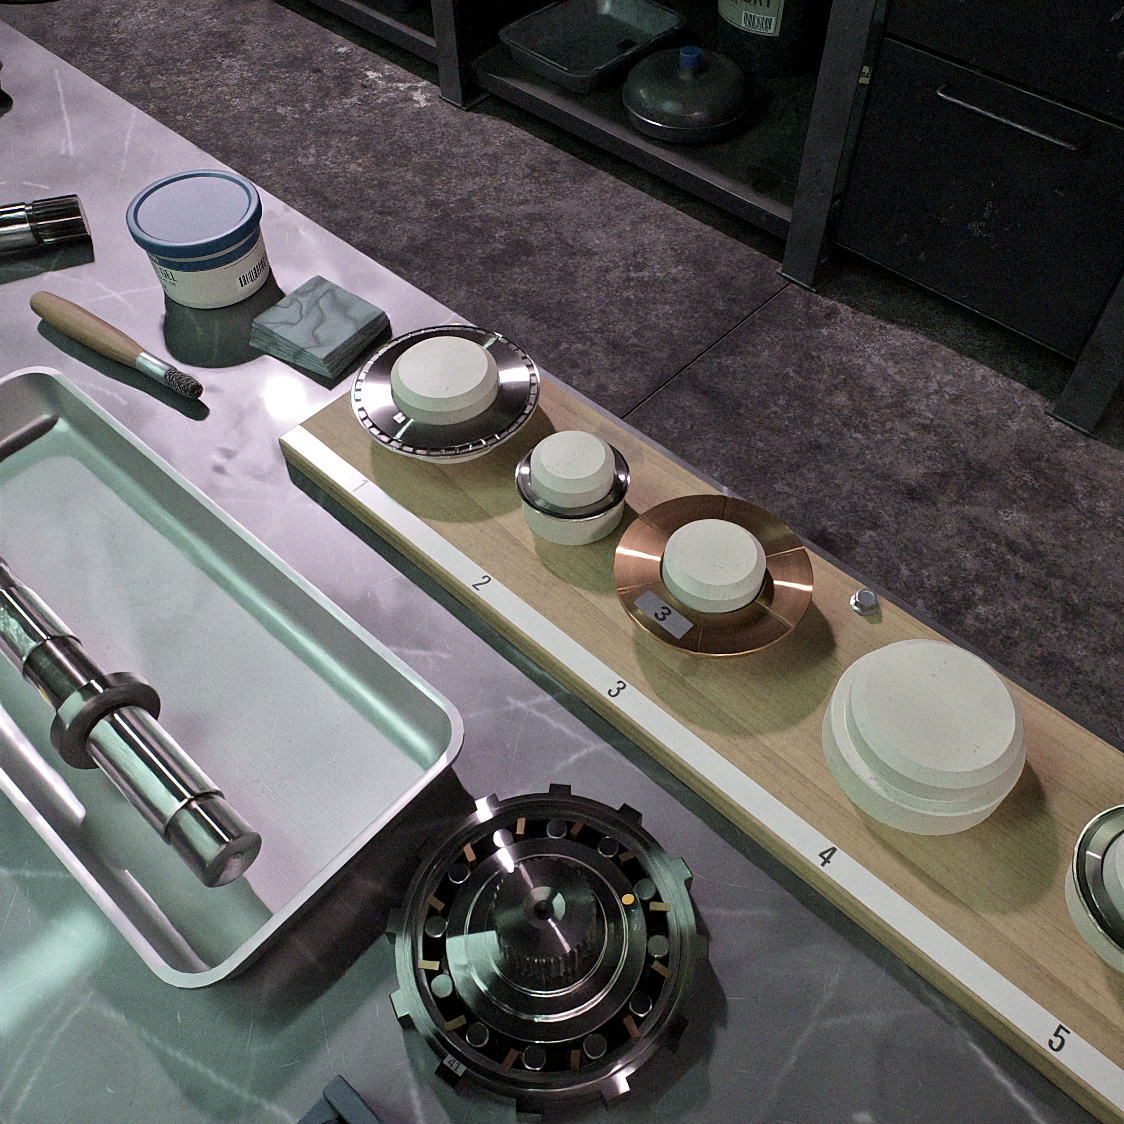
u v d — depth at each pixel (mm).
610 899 419
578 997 397
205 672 509
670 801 467
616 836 441
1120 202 1570
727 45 2364
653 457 570
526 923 384
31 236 700
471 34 2473
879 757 421
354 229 2213
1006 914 417
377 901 441
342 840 457
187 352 652
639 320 2024
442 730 469
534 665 511
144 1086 399
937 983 412
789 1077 398
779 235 2077
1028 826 439
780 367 1939
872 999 415
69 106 831
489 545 534
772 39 2289
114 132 807
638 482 559
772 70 2348
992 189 1701
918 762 414
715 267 2121
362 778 474
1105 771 454
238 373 640
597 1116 391
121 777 434
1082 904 396
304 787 472
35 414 608
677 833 458
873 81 1733
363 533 563
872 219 1901
